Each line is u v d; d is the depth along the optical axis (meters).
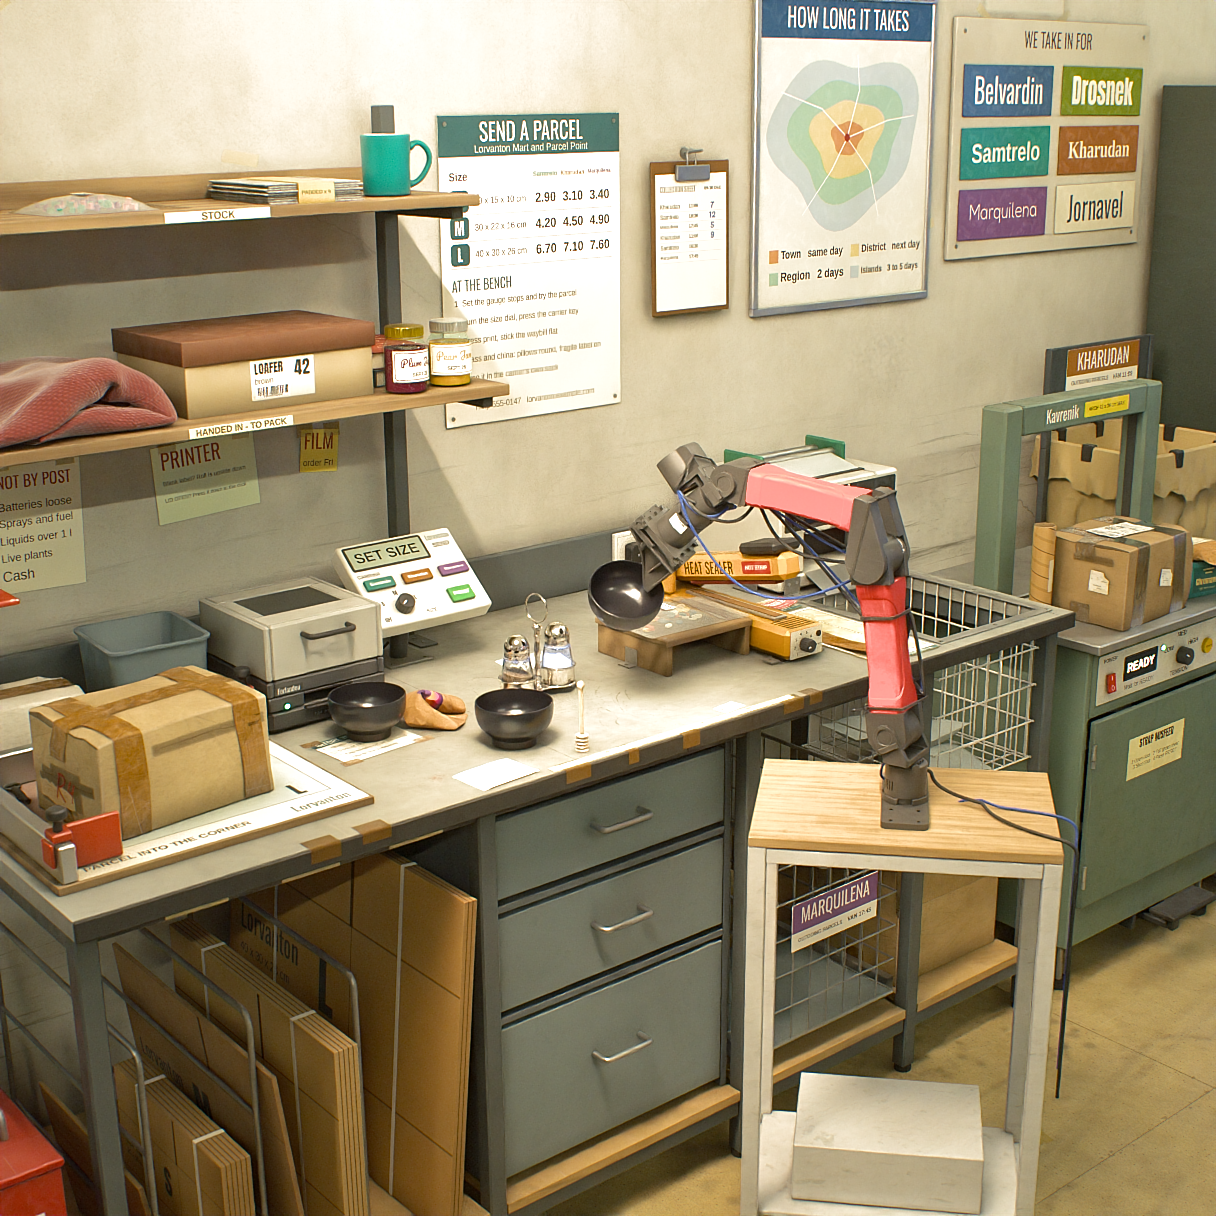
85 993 2.157
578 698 2.856
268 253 2.907
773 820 2.550
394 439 3.066
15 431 2.316
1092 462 4.131
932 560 4.219
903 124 3.811
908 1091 2.824
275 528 3.032
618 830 2.742
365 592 2.900
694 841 2.862
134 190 2.682
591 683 2.927
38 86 2.598
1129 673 3.499
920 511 4.149
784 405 3.774
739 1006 2.988
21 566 2.747
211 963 2.722
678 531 2.684
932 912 3.399
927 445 4.113
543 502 3.404
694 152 3.410
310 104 2.895
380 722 2.637
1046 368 4.161
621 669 2.997
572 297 3.333
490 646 3.127
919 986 3.380
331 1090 2.474
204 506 2.932
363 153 2.737
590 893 2.733
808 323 3.767
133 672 2.640
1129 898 3.698
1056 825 2.522
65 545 2.787
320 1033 2.495
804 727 3.919
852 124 3.709
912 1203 2.680
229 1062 2.498
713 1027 2.995
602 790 2.701
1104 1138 3.117
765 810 2.586
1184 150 4.361
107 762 2.251
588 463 3.455
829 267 3.759
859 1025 3.241
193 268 2.826
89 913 2.113
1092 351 4.247
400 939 2.641
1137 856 3.650
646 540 2.710
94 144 2.674
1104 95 4.234
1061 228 4.237
